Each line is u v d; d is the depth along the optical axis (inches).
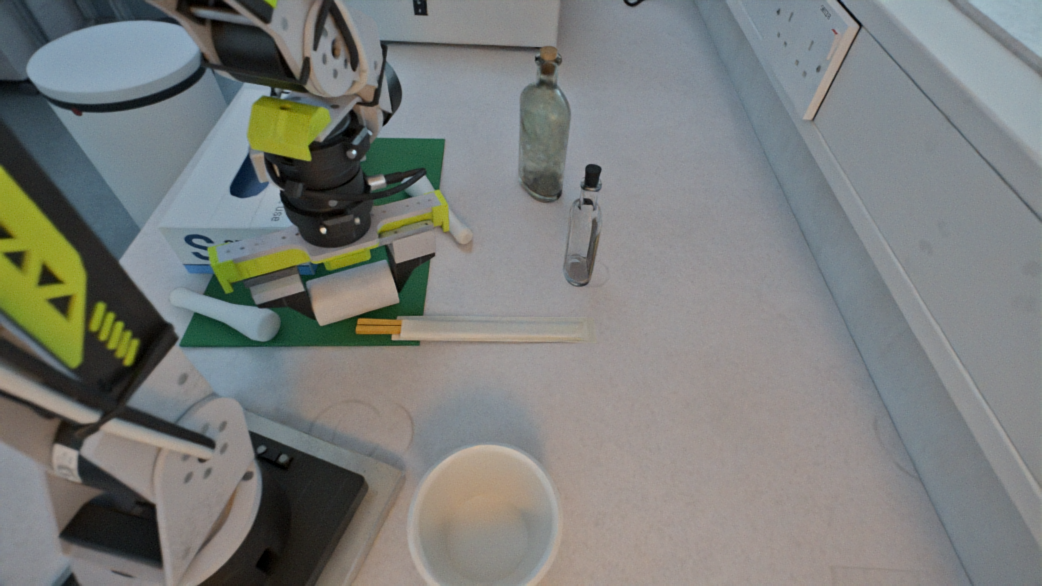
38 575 14.51
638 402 18.51
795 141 25.48
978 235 12.61
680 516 16.07
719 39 35.85
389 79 16.02
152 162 50.74
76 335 7.60
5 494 15.83
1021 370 11.47
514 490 15.43
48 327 7.19
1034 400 11.17
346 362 19.12
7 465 16.37
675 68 34.33
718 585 14.90
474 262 22.56
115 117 46.88
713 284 22.25
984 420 12.25
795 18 20.58
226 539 11.64
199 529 11.15
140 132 48.46
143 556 10.64
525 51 35.10
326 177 14.37
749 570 15.18
